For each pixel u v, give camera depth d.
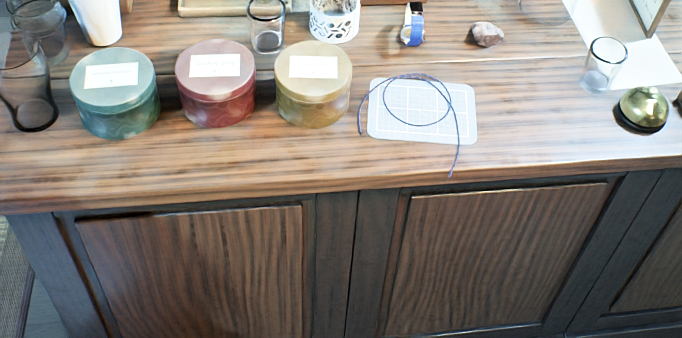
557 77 1.347
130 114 1.132
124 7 1.336
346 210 1.290
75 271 1.307
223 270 1.387
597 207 1.436
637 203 1.425
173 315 1.490
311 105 1.171
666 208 1.457
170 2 1.381
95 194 1.093
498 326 1.789
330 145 1.194
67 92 1.214
